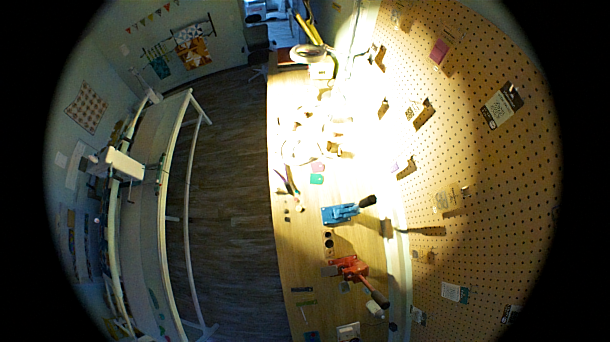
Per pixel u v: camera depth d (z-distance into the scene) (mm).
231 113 2243
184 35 1449
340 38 965
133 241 786
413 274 469
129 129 944
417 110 393
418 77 379
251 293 1347
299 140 1046
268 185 1825
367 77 727
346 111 1159
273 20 4074
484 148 198
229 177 1857
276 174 951
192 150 1627
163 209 979
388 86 570
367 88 761
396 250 620
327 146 1041
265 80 2393
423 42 288
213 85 2560
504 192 139
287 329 1167
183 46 1555
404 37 357
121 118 1795
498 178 159
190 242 1528
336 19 902
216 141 2055
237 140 2054
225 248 1537
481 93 169
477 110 197
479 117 196
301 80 1298
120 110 1719
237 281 1394
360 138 1058
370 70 675
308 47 614
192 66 1983
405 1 223
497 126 133
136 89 2011
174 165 1917
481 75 149
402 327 427
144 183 924
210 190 1790
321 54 566
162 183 1014
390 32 414
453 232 302
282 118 1128
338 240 824
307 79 1305
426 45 283
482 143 202
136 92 2081
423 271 410
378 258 773
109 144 1433
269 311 1265
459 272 237
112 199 677
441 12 156
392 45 441
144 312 498
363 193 924
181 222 1615
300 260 783
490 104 138
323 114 1058
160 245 818
